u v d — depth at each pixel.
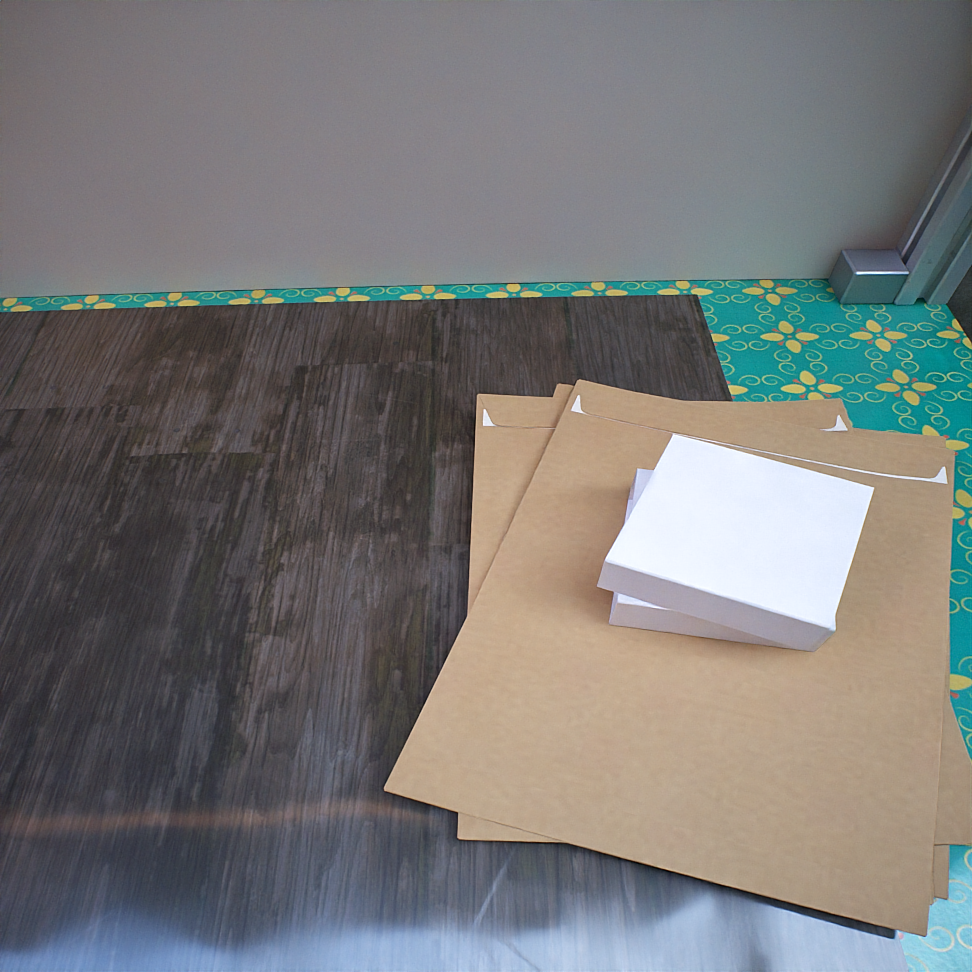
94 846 0.375
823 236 0.612
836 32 0.474
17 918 0.355
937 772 0.375
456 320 0.621
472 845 0.374
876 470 0.498
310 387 0.575
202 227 0.594
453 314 0.626
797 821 0.364
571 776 0.378
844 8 0.461
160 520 0.500
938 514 0.472
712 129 0.531
